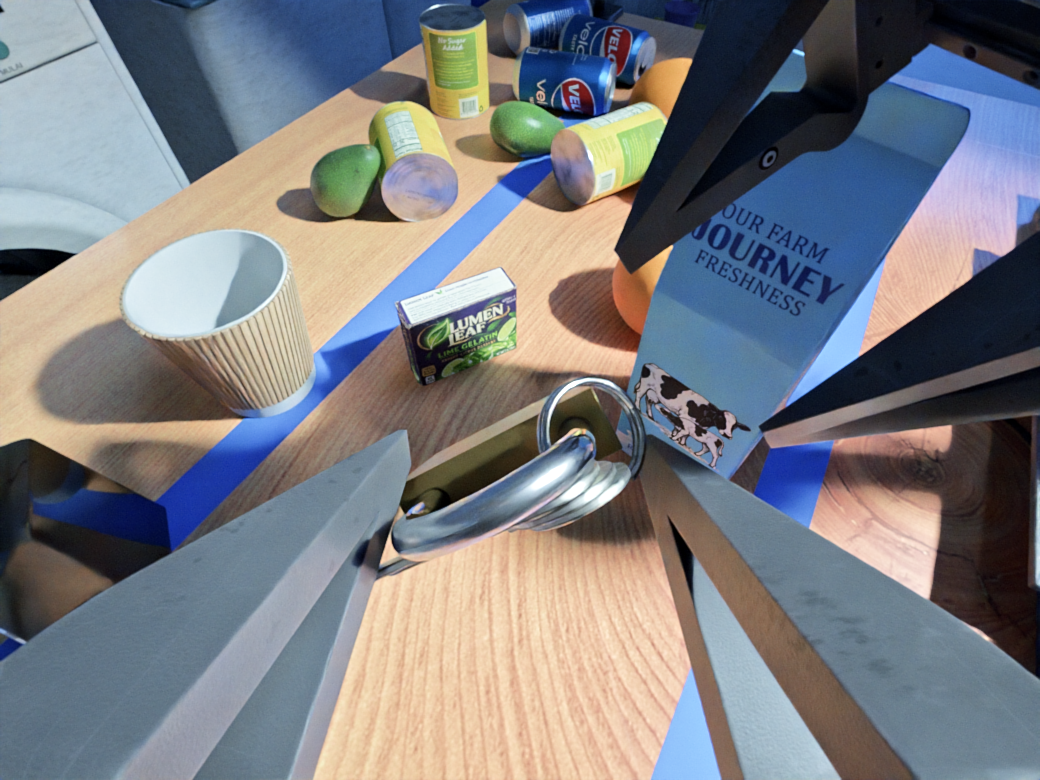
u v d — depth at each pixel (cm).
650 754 29.3
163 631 5.7
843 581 6.7
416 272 51.7
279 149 64.2
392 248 53.8
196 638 5.6
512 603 33.9
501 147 61.6
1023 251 7.8
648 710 30.6
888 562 35.7
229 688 5.7
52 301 49.1
